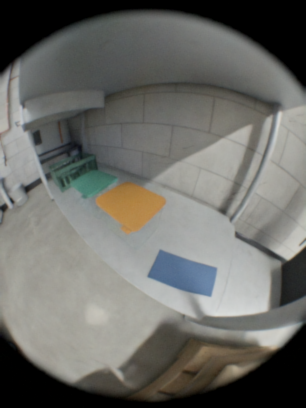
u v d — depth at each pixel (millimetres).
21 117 173
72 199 617
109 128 743
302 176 151
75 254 544
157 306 378
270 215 381
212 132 406
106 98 573
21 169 815
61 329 188
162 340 237
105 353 153
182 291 288
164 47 76
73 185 448
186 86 317
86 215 526
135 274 336
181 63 147
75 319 265
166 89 375
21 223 623
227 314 217
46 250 516
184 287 296
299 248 220
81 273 466
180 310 238
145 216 327
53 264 461
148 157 712
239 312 204
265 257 369
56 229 656
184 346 195
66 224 703
